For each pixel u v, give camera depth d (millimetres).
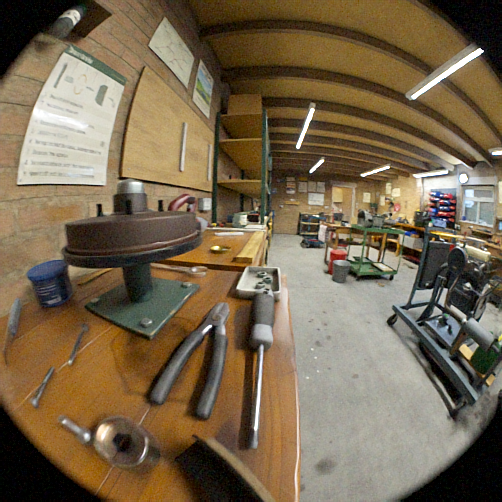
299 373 868
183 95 697
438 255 905
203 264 462
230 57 937
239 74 1121
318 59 864
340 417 495
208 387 106
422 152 1888
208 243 705
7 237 91
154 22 216
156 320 193
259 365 135
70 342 108
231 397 107
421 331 758
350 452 262
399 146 1981
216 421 82
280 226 6433
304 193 6067
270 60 977
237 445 61
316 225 6243
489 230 957
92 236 124
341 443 334
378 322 1263
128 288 221
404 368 666
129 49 232
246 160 1890
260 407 98
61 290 171
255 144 1341
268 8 363
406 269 2558
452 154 1282
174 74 550
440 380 392
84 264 118
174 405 89
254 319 192
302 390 732
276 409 95
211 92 1021
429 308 831
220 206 1632
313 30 473
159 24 248
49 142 157
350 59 741
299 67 1031
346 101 1447
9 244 97
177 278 352
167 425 68
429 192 2694
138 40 233
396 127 1462
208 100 1006
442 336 602
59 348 89
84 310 178
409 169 2976
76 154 255
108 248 133
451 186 1927
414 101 870
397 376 629
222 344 160
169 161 708
